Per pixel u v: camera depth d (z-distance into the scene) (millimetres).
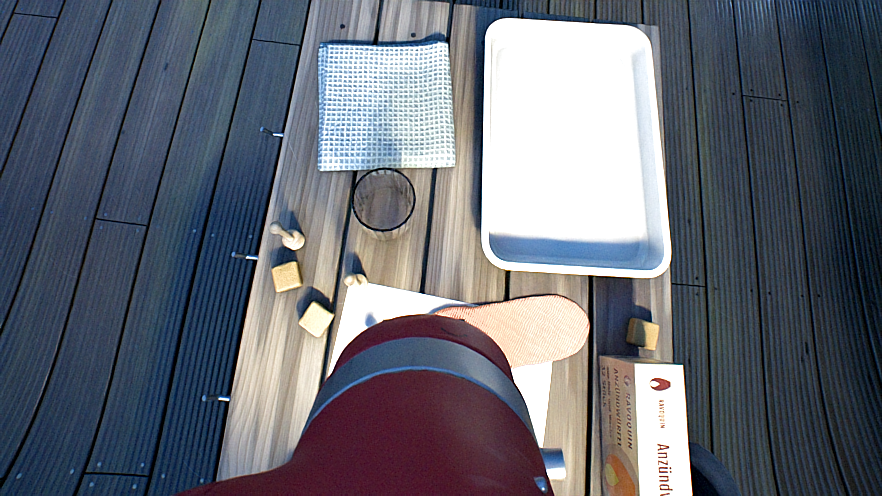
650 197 642
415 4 739
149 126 1518
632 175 669
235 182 1478
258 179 1484
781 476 1304
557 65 715
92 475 1230
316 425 149
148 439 1257
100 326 1335
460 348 175
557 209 650
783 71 1697
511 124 683
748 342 1406
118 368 1305
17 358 1300
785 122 1629
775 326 1424
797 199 1546
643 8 1738
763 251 1492
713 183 1552
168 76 1572
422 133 669
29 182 1446
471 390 152
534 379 588
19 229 1402
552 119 689
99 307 1350
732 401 1355
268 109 1554
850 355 1408
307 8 1674
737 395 1361
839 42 1734
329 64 693
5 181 1443
